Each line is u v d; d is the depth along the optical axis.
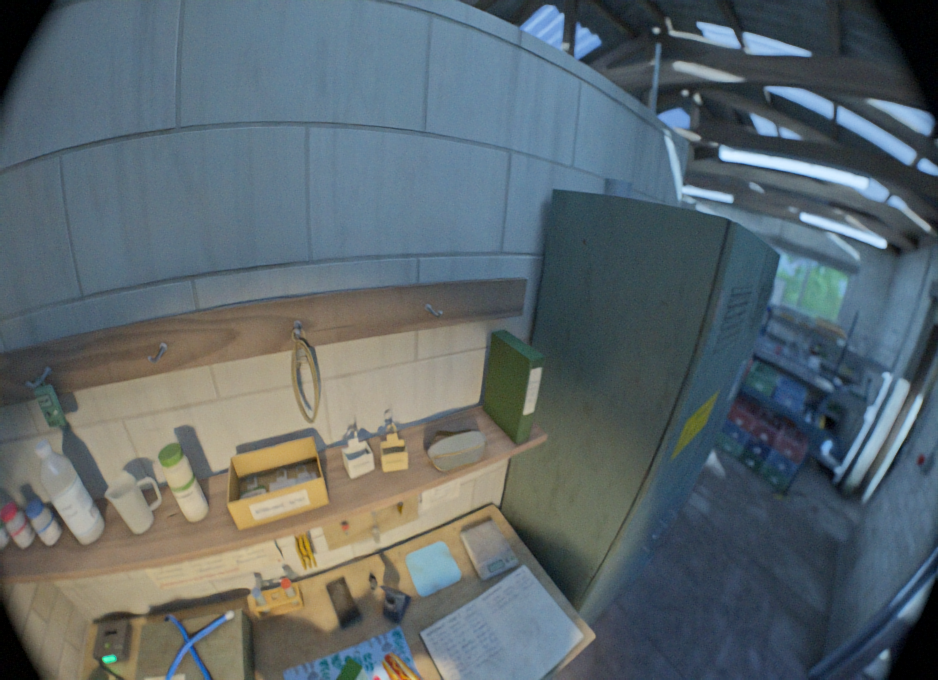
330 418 0.746
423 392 0.870
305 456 0.665
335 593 0.819
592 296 0.747
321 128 0.509
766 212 4.015
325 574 0.875
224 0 0.319
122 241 0.375
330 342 0.629
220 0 0.316
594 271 0.730
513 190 0.781
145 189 0.372
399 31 0.498
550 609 0.834
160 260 0.428
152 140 0.350
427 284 0.703
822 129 1.845
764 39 1.350
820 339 2.284
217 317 0.488
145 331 0.416
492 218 0.782
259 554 0.723
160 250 0.423
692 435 0.747
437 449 0.701
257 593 0.676
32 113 0.187
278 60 0.417
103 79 0.255
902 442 2.210
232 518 0.510
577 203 0.740
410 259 0.710
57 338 0.316
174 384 0.512
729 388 0.909
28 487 0.324
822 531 1.713
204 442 0.584
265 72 0.414
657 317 0.599
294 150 0.497
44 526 0.280
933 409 0.819
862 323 2.830
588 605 0.953
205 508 0.499
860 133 1.327
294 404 0.681
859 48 0.676
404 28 0.499
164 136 0.360
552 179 0.832
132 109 0.308
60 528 0.321
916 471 0.831
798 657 0.969
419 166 0.638
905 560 0.622
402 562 0.961
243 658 0.535
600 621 1.474
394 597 0.783
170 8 0.273
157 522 0.445
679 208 0.515
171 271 0.447
